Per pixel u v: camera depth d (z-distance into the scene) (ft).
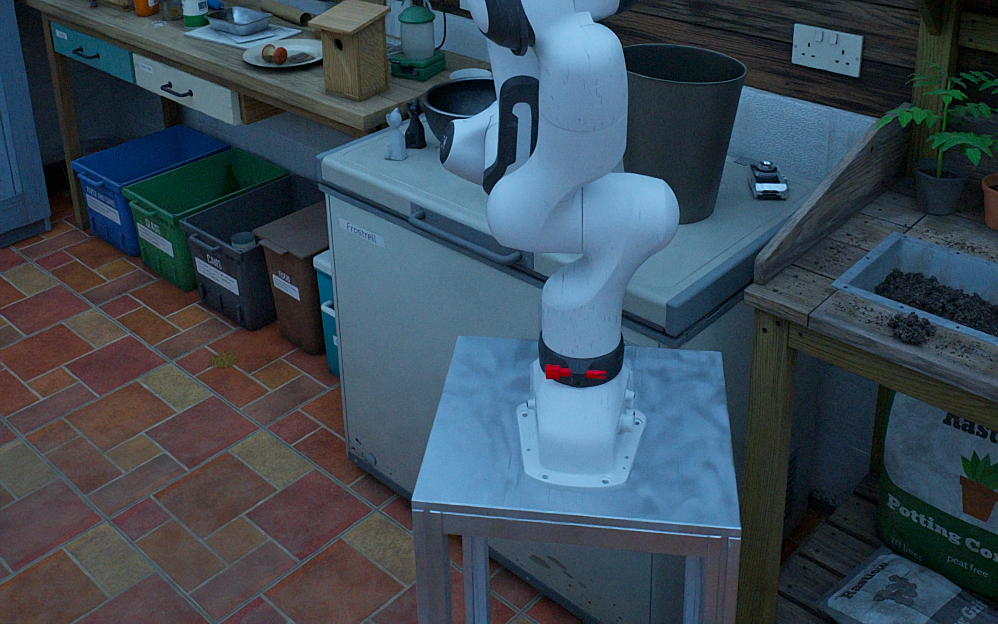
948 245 6.015
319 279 9.715
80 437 9.294
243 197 11.538
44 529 8.269
